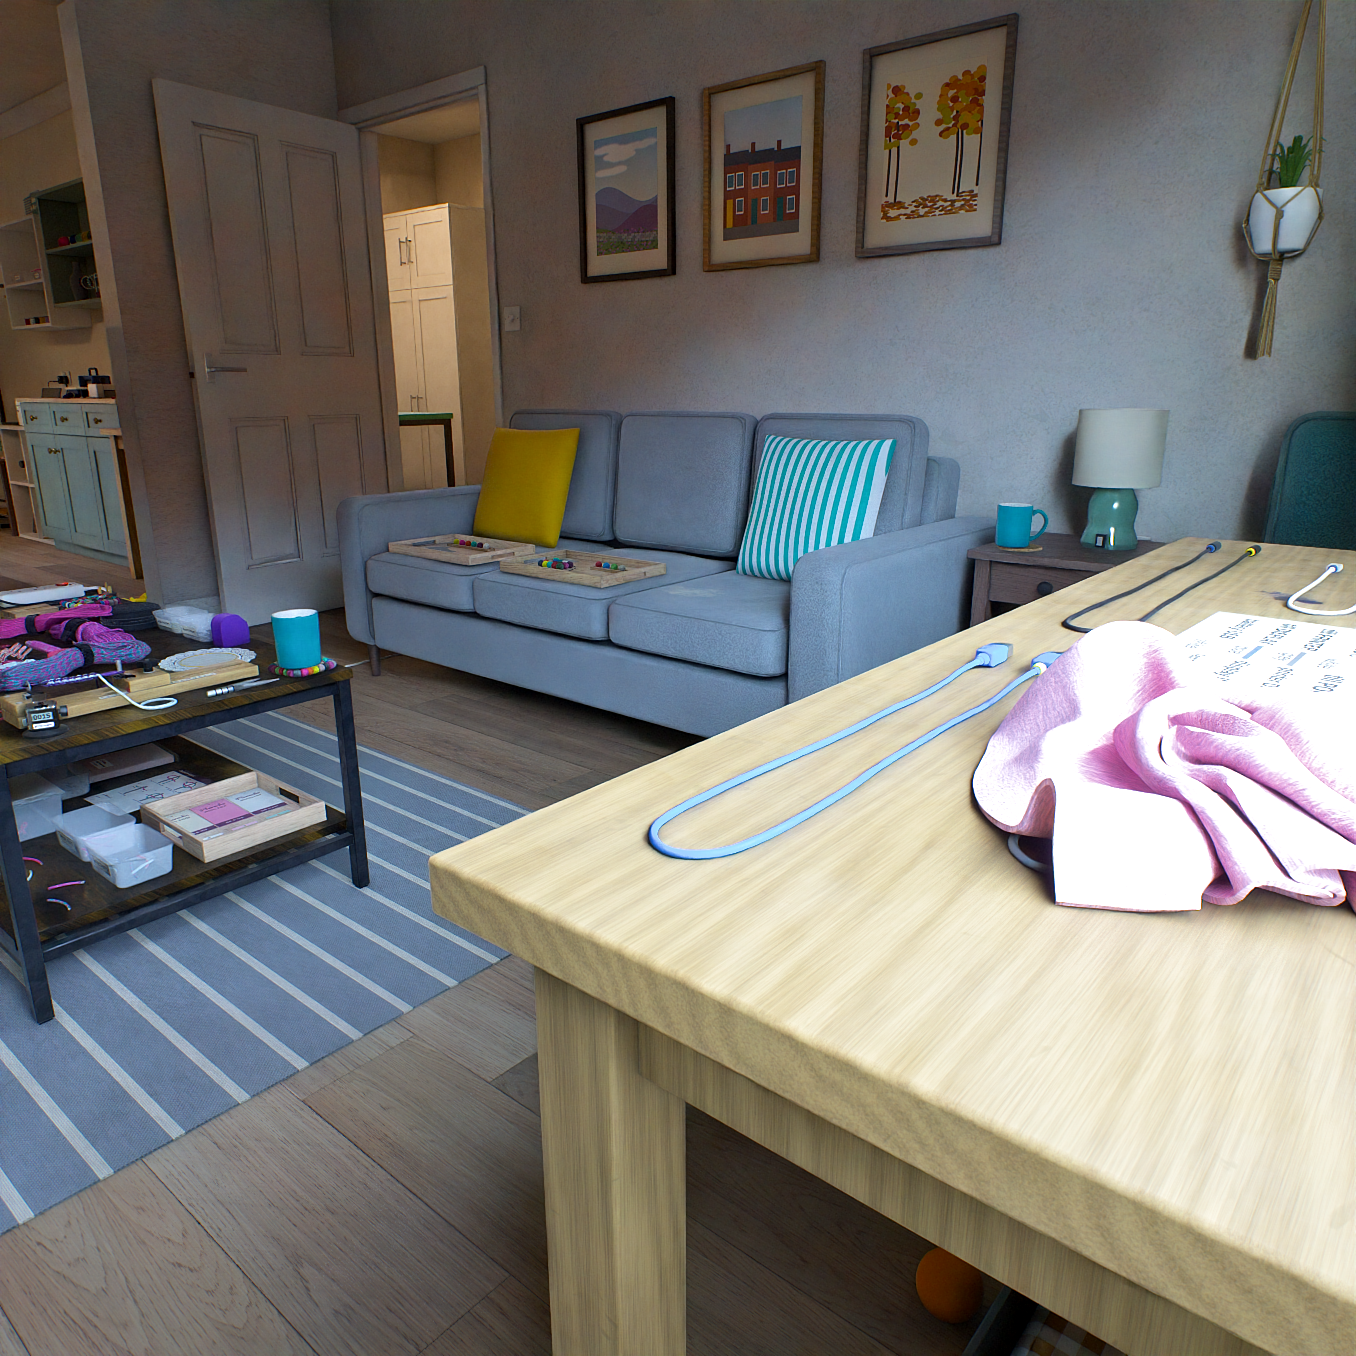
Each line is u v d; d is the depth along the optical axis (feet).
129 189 12.037
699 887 1.312
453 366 21.315
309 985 5.415
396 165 22.582
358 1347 3.388
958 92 8.419
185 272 12.091
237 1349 3.383
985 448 8.953
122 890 5.526
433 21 12.275
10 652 6.317
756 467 9.405
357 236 13.942
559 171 11.482
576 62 10.991
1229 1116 0.898
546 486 10.599
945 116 8.529
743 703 7.652
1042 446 8.625
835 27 9.021
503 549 10.439
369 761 8.651
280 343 13.245
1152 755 1.459
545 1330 3.444
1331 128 6.903
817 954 1.157
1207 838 1.293
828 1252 3.750
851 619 6.941
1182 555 3.817
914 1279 3.635
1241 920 1.225
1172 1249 0.804
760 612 7.593
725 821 1.510
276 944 5.816
